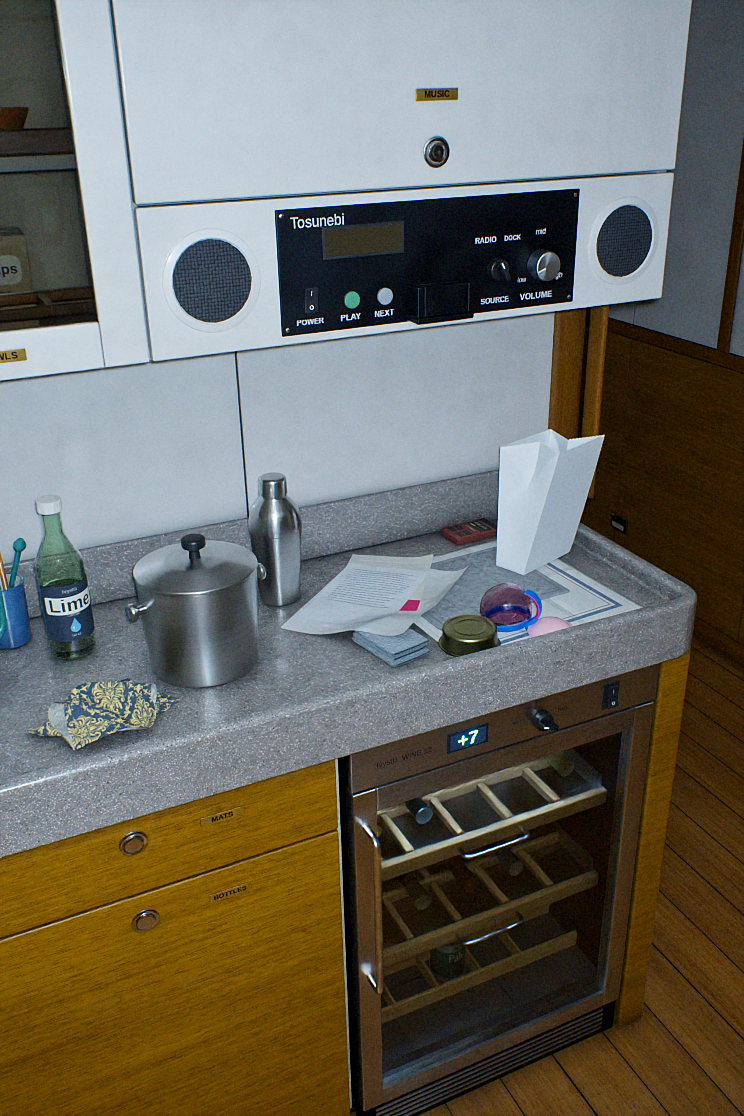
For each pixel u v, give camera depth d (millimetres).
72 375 1525
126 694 1355
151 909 1374
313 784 1413
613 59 1356
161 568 1405
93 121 1116
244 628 1426
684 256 3077
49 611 1469
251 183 1214
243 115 1181
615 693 1599
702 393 3125
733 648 3216
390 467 1827
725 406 3047
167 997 1449
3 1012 1335
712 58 2825
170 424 1620
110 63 1101
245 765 1326
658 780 1742
